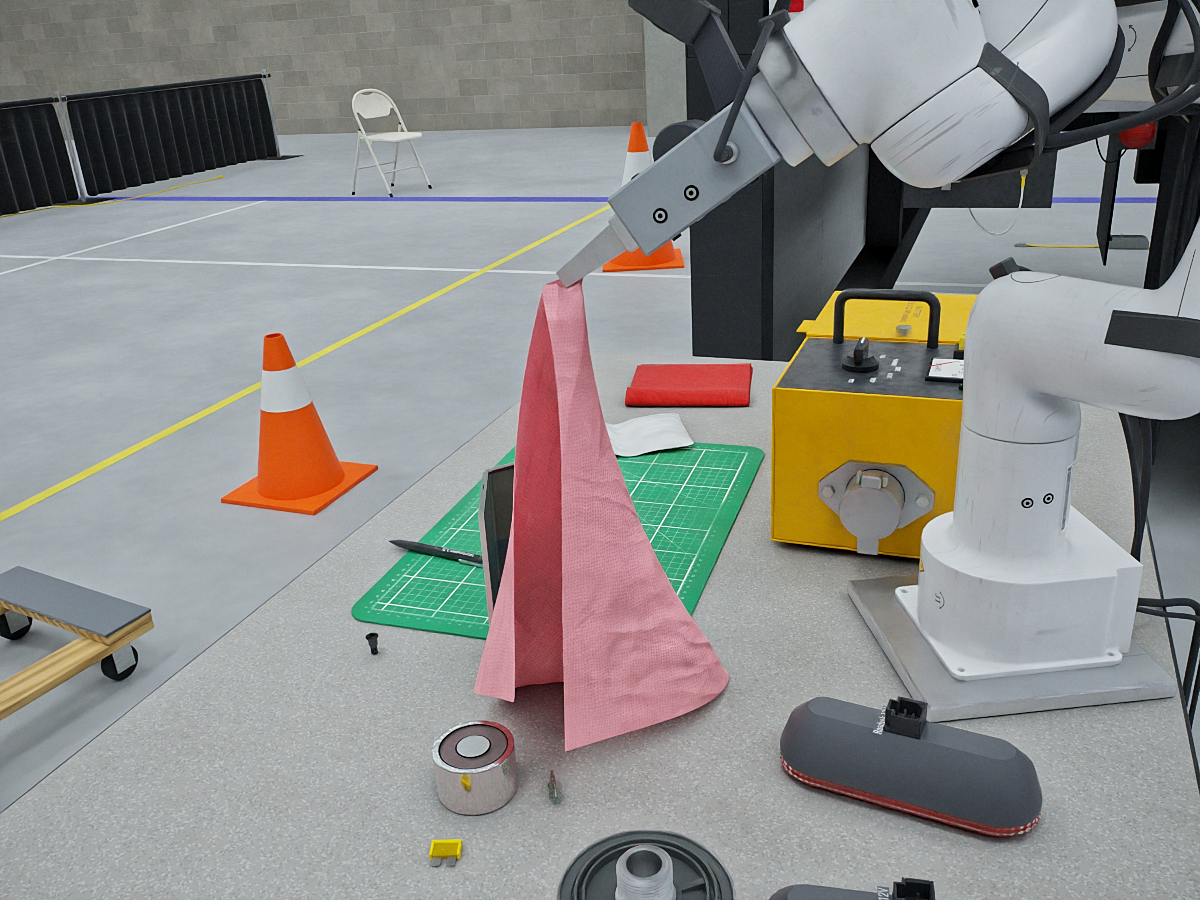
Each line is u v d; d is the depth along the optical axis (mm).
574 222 6681
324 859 650
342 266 5869
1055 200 6353
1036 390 704
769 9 2207
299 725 778
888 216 2907
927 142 533
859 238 4511
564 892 459
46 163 8706
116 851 668
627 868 452
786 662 813
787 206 3036
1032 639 749
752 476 1133
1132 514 1003
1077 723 724
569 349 637
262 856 655
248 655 871
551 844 649
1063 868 606
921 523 918
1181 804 647
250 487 3018
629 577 691
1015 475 724
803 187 3234
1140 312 624
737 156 542
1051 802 656
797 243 3228
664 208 565
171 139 9904
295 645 880
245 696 816
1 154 8267
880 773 648
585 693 683
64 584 2273
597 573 672
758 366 1485
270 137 11219
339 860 648
